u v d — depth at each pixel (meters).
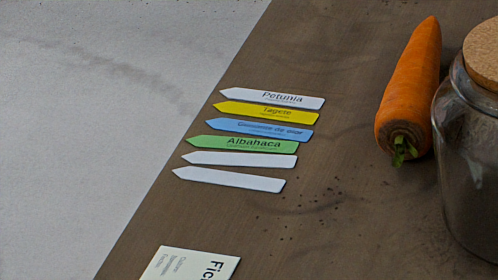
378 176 1.129
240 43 3.002
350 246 1.054
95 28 3.136
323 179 1.133
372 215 1.085
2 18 3.239
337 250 1.051
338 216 1.088
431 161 1.140
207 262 1.050
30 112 2.842
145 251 1.072
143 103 2.824
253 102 1.247
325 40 1.332
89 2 3.257
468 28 1.327
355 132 1.188
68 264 2.384
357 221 1.080
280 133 1.195
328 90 1.252
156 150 2.667
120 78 2.924
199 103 2.802
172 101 2.819
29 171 2.649
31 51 3.075
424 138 1.111
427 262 1.029
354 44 1.320
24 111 2.848
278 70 1.291
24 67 3.013
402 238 1.056
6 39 3.141
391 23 1.350
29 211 2.533
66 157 2.679
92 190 2.572
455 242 1.046
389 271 1.024
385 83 1.253
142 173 2.604
